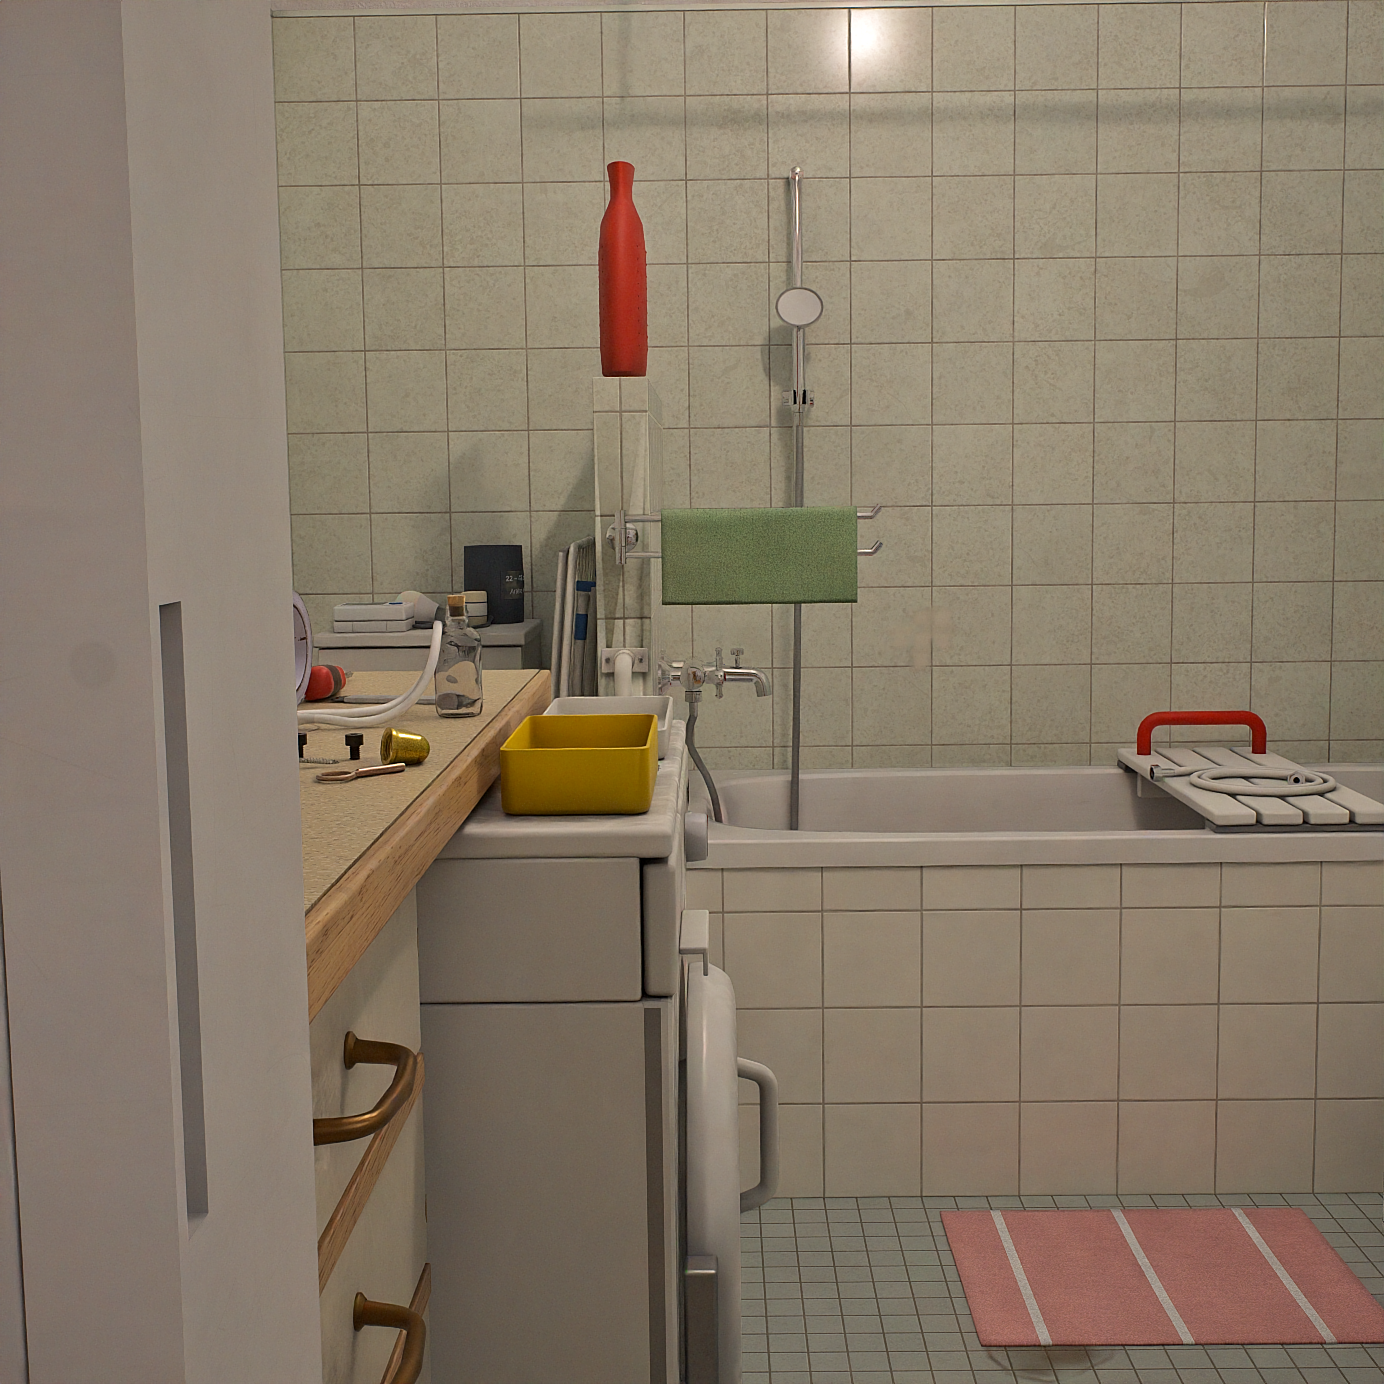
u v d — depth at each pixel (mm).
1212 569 3339
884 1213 2687
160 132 437
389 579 3357
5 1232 441
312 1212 585
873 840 2685
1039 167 3262
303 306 3303
